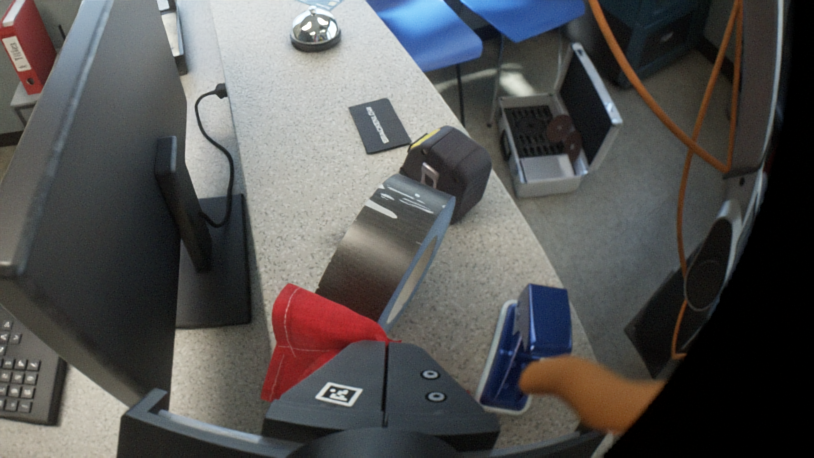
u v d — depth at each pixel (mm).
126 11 490
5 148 2337
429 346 264
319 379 120
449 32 1469
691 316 86
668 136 1002
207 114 869
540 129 1358
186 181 506
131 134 417
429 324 282
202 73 992
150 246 396
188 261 578
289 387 233
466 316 272
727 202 94
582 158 1102
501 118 1471
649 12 1091
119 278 307
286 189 470
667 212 779
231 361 439
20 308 211
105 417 403
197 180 727
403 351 132
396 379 111
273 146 533
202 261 539
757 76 83
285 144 530
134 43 496
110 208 325
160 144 498
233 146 773
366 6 739
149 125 486
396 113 512
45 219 230
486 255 312
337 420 86
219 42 776
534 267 276
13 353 491
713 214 587
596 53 1454
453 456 54
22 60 1670
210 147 787
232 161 735
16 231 215
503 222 332
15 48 1646
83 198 284
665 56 1188
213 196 687
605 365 535
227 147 775
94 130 331
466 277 303
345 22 718
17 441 381
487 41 1958
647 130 1093
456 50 1379
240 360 437
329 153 495
